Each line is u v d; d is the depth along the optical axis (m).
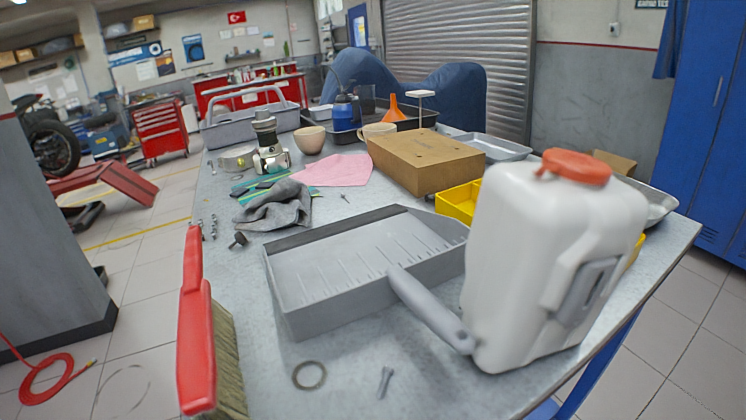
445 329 0.242
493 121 3.392
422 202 0.563
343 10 6.096
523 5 2.513
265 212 0.548
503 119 3.240
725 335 1.011
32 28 4.619
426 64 4.174
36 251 1.056
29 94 1.986
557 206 0.173
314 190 0.642
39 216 1.029
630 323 0.525
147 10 5.823
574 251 0.180
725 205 1.257
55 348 1.242
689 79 1.266
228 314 0.336
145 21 5.665
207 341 0.241
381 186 0.637
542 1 2.357
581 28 2.141
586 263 0.185
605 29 1.963
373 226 0.496
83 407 0.978
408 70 4.625
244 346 0.306
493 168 0.229
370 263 0.416
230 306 0.361
